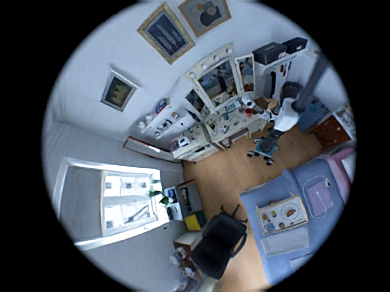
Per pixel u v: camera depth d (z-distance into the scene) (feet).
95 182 2.571
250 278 2.184
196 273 2.194
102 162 2.829
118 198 3.375
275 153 4.342
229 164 5.826
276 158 4.244
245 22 1.068
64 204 1.104
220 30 1.314
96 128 2.736
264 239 2.106
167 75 2.261
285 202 1.858
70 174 1.716
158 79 2.281
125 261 1.440
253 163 4.969
